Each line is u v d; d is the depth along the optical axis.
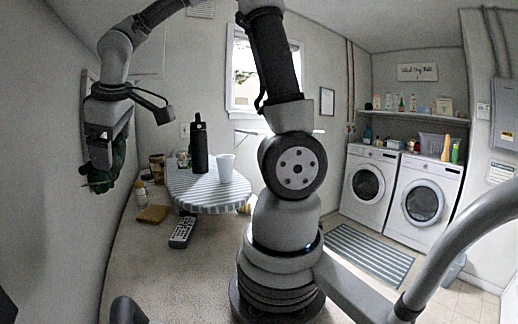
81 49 0.239
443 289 0.718
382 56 2.077
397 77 1.956
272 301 0.196
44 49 0.111
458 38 0.871
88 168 0.217
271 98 0.191
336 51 1.858
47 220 0.141
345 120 2.136
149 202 0.671
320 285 0.187
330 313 0.239
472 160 0.773
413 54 1.633
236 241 0.475
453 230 0.069
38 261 0.092
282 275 0.197
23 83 0.086
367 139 2.014
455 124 1.315
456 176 0.961
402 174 1.490
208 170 0.744
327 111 1.924
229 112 1.373
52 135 0.179
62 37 0.150
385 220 1.705
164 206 0.618
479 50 0.504
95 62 0.338
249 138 1.534
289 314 0.212
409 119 1.909
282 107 0.177
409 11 0.926
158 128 1.165
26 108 0.102
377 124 2.404
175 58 1.109
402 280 1.002
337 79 1.938
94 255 0.270
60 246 0.157
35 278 0.072
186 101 1.225
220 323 0.227
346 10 1.273
